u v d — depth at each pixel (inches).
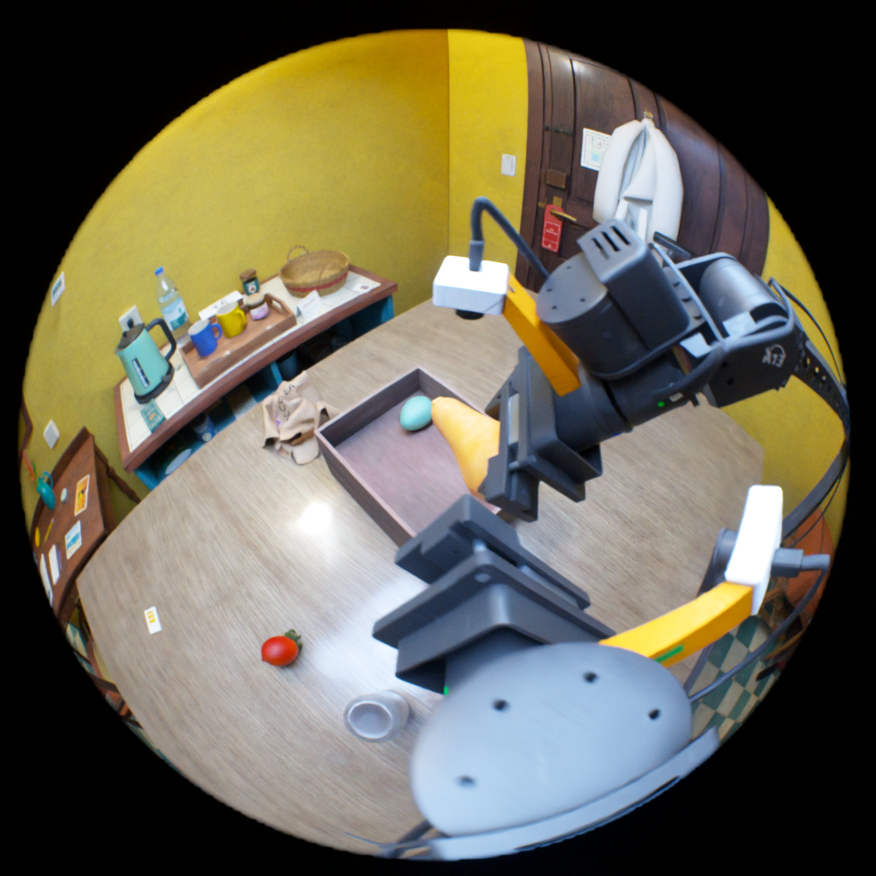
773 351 4.51
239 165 31.83
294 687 19.41
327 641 21.82
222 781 11.39
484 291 6.73
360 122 39.20
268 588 23.93
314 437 32.35
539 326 7.54
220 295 44.97
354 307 42.85
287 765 14.96
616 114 27.57
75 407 30.48
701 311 5.27
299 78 23.31
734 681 34.32
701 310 5.02
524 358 10.19
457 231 71.14
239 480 29.64
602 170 35.63
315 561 25.49
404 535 22.42
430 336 41.14
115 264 25.95
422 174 56.58
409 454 27.79
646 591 23.17
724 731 24.32
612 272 5.18
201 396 33.67
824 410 26.04
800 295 21.90
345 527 27.25
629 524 26.82
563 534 26.66
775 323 3.99
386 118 41.35
